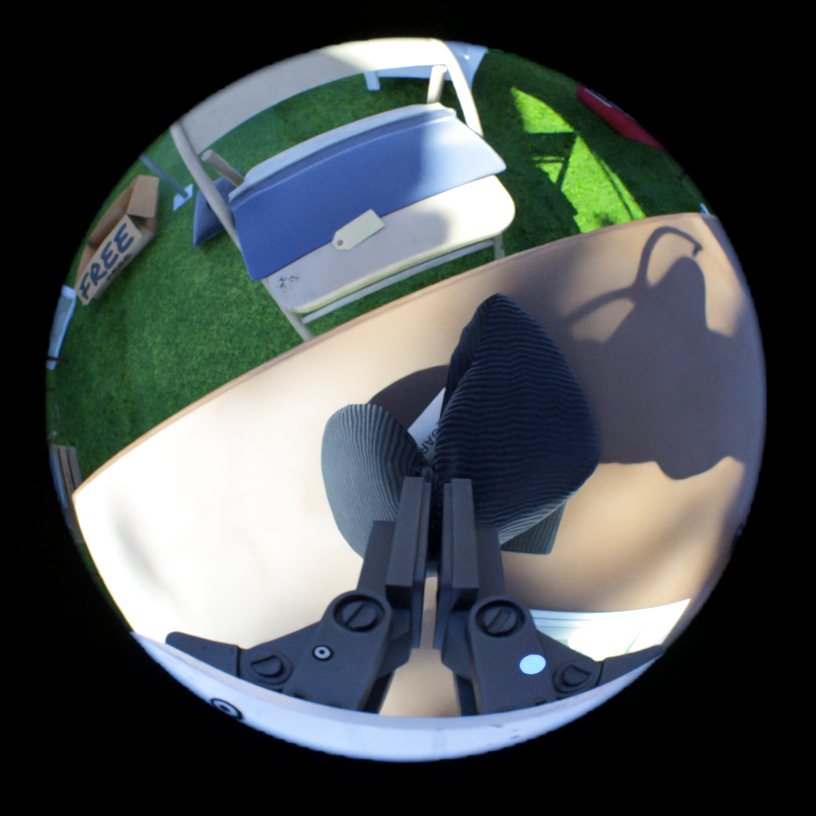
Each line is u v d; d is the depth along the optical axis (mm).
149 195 902
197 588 163
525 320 132
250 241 464
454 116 456
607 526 147
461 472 108
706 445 143
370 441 119
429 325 163
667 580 138
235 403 169
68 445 997
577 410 132
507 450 115
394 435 115
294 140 966
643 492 147
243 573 162
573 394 132
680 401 148
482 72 956
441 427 111
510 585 150
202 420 170
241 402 169
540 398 126
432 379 161
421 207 445
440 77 368
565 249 160
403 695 147
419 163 449
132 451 175
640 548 144
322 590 157
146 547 169
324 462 149
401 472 111
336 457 139
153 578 167
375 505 121
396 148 457
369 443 119
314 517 161
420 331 163
